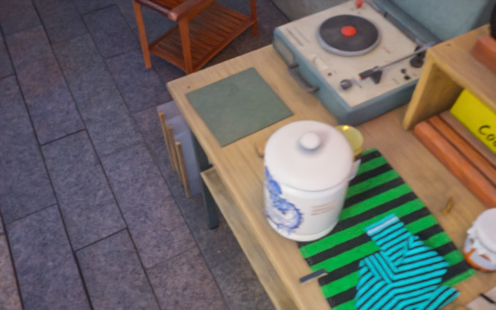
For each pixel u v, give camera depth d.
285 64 1.279
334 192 0.810
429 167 1.053
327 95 1.127
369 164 1.057
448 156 1.027
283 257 0.926
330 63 1.158
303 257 0.922
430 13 1.207
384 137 1.110
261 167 1.064
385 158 1.072
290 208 0.841
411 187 1.022
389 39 1.208
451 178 1.034
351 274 0.897
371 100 1.080
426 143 1.078
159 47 2.351
